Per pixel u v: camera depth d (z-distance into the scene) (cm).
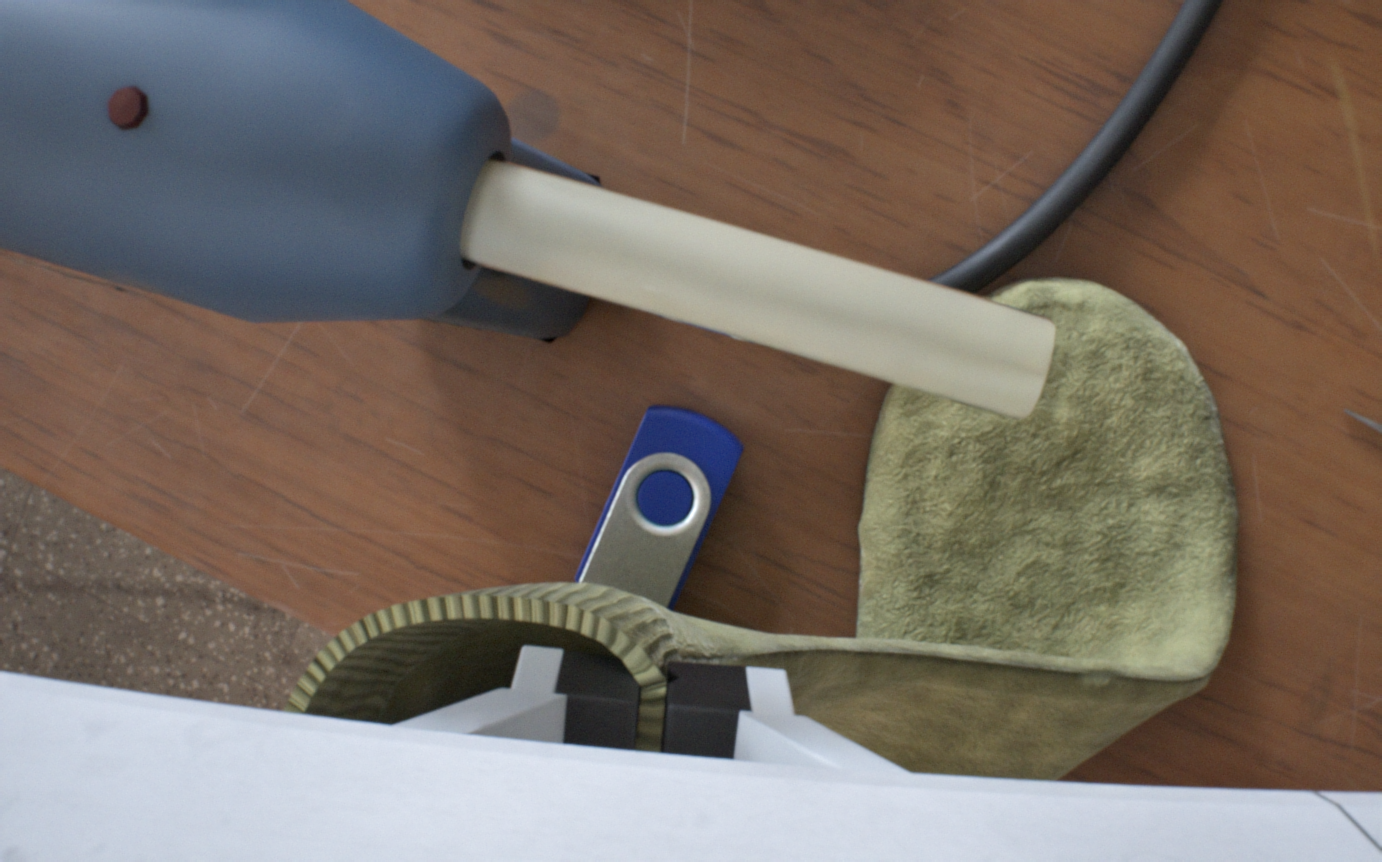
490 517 27.6
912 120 26.7
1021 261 26.8
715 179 27.0
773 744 15.6
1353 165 26.3
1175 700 24.5
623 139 27.0
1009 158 26.7
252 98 12.7
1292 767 27.0
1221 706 27.1
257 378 27.6
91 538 108.5
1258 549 26.8
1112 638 26.4
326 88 12.9
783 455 27.2
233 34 12.9
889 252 26.9
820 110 26.8
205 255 13.2
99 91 12.6
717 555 27.4
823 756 14.9
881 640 22.3
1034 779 25.0
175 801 10.7
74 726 11.6
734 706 16.3
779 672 17.5
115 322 27.7
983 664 22.7
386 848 10.5
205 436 27.8
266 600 27.9
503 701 15.6
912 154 26.8
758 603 27.4
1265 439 26.7
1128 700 23.9
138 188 12.8
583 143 27.1
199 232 13.0
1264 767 27.1
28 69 12.7
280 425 27.7
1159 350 26.1
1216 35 26.3
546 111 27.1
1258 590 26.9
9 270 27.8
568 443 27.4
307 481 27.7
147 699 12.5
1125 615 26.4
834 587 27.3
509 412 27.4
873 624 26.8
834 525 27.2
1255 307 26.6
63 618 109.0
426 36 27.1
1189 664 24.8
